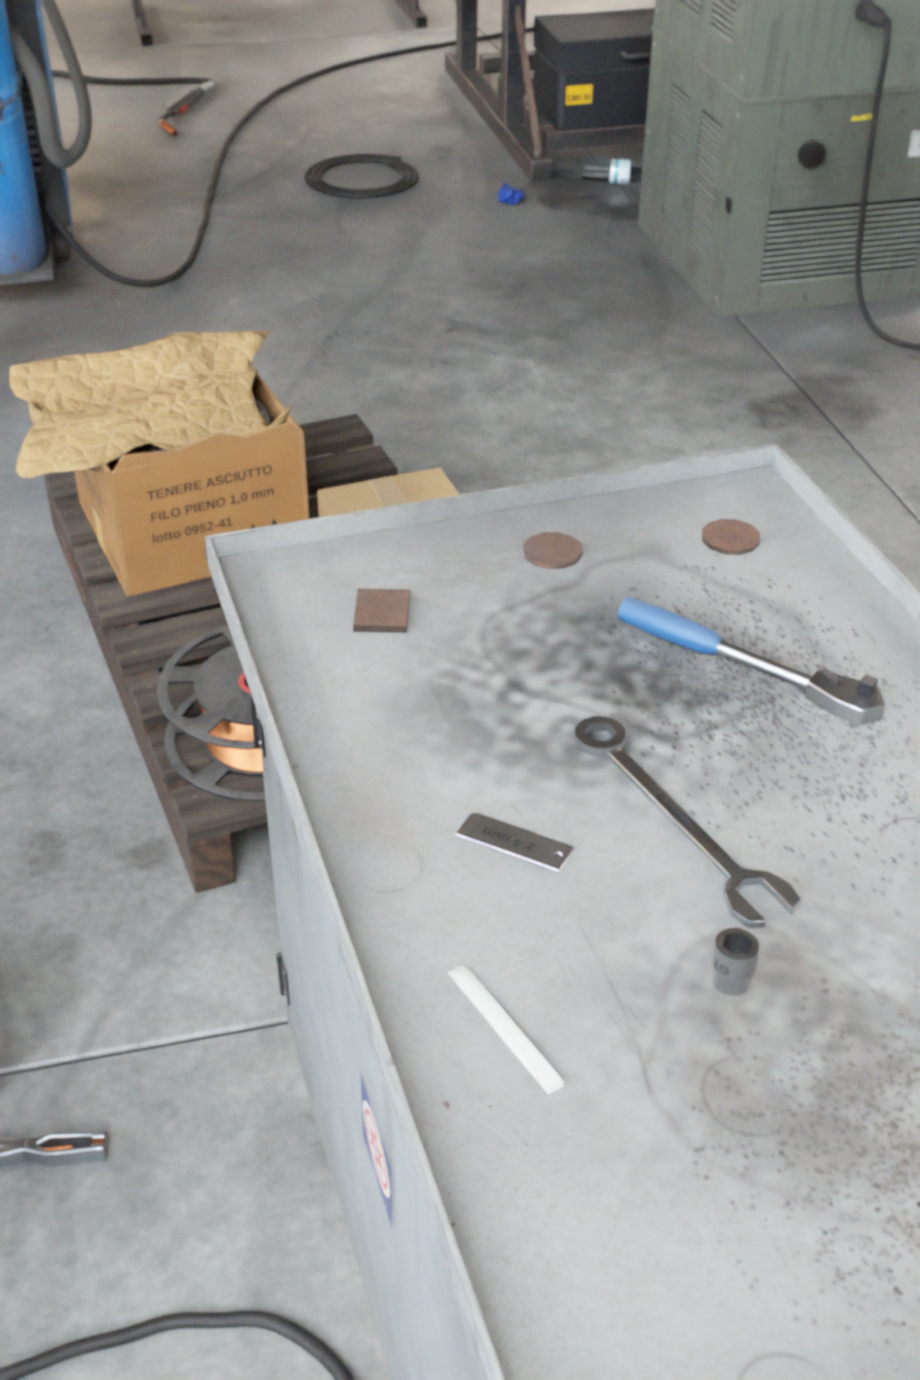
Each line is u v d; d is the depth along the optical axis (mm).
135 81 5056
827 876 1180
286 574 1503
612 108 4369
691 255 3788
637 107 4384
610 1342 885
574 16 4419
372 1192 1460
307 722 1325
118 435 2470
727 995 1087
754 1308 901
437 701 1348
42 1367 1622
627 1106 1013
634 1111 1010
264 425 2568
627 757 1280
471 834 1210
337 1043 1506
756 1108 1012
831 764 1282
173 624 2489
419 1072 1034
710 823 1226
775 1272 919
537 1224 944
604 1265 923
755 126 3408
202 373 2668
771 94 3372
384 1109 1282
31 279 3602
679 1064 1040
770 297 3678
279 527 1526
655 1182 968
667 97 3793
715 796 1251
